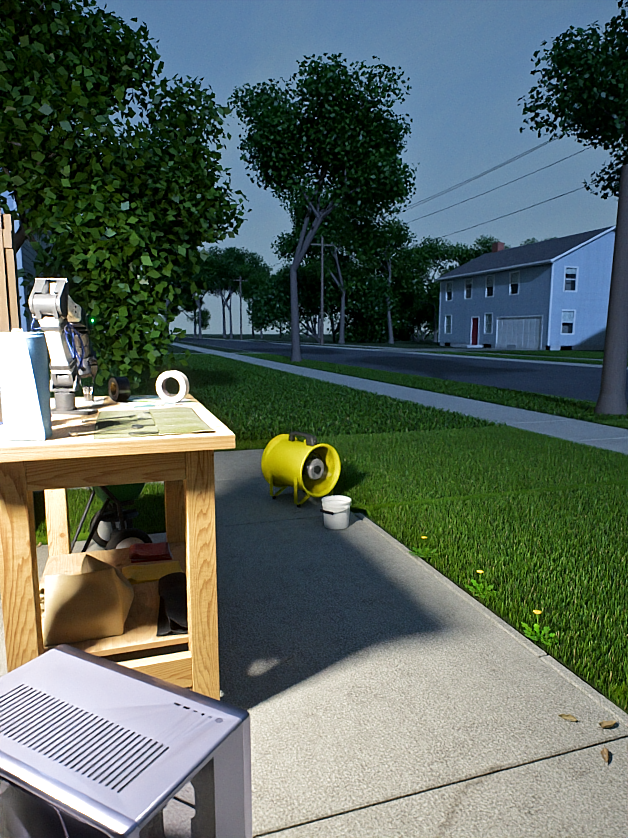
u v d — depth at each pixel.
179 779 0.849
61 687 1.068
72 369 1.924
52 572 2.199
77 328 2.067
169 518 2.494
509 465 4.933
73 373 1.933
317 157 20.484
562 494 4.055
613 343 7.967
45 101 4.746
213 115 7.009
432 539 3.202
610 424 7.244
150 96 7.142
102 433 1.553
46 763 0.880
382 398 9.849
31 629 1.507
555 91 16.805
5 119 4.920
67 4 5.822
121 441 1.463
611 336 7.977
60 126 5.170
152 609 1.907
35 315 1.833
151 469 1.551
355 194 20.276
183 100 7.130
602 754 1.587
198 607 1.639
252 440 6.151
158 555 2.314
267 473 4.029
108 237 5.076
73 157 5.636
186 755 0.897
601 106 16.928
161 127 6.576
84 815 0.787
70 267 4.957
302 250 21.819
